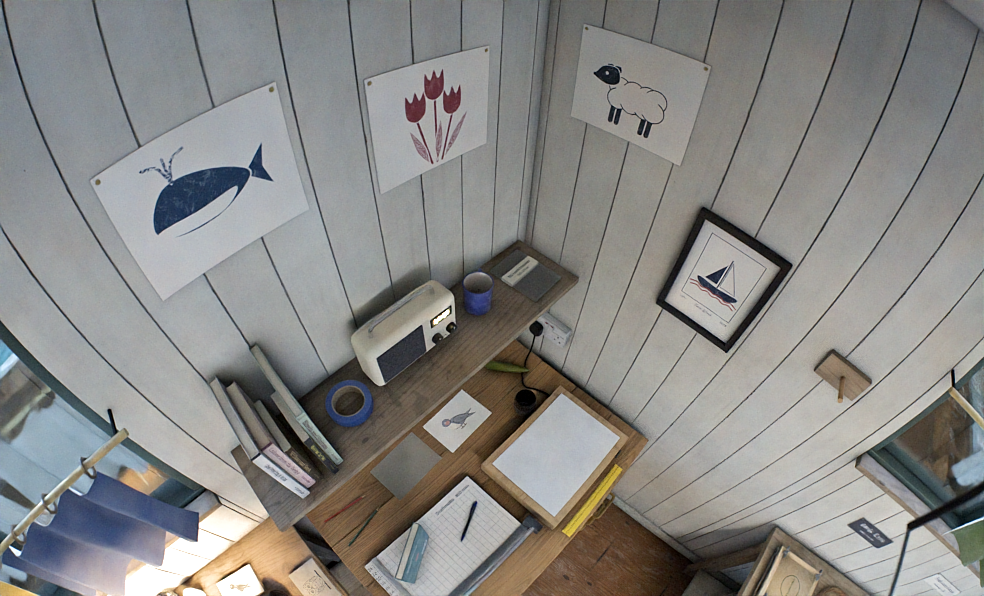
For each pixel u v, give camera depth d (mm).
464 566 1093
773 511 1135
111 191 375
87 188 344
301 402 920
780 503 1091
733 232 791
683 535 1677
